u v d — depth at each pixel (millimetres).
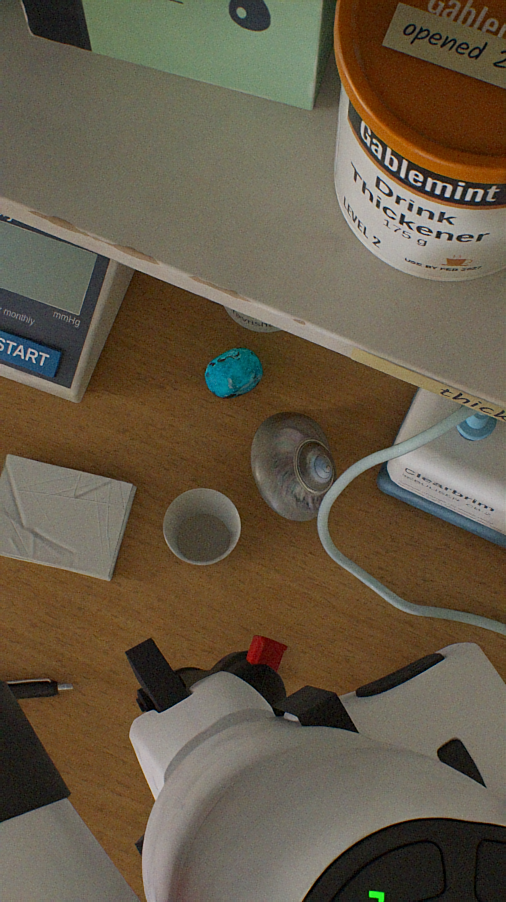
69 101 566
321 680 890
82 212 555
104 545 896
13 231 894
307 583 904
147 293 949
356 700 435
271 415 930
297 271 549
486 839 291
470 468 822
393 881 279
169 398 932
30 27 565
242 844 314
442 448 824
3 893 303
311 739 395
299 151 560
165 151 561
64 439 926
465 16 451
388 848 282
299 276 549
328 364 938
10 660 893
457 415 759
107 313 911
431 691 436
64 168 559
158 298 948
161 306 947
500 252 523
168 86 567
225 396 916
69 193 557
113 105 565
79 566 893
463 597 902
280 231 553
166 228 553
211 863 327
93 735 883
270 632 897
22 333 905
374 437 926
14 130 563
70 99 566
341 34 448
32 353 903
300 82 544
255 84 556
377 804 293
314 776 322
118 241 552
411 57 448
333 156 560
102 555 895
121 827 870
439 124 443
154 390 934
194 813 387
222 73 555
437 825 288
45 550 895
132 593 903
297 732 400
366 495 917
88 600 902
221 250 551
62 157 560
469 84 446
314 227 553
